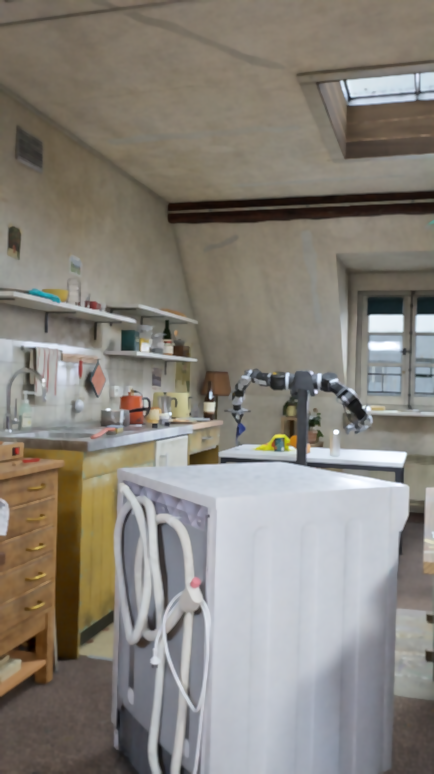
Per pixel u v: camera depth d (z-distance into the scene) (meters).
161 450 3.792
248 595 1.780
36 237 3.644
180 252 5.702
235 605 1.760
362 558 1.971
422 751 2.277
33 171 3.601
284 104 3.452
